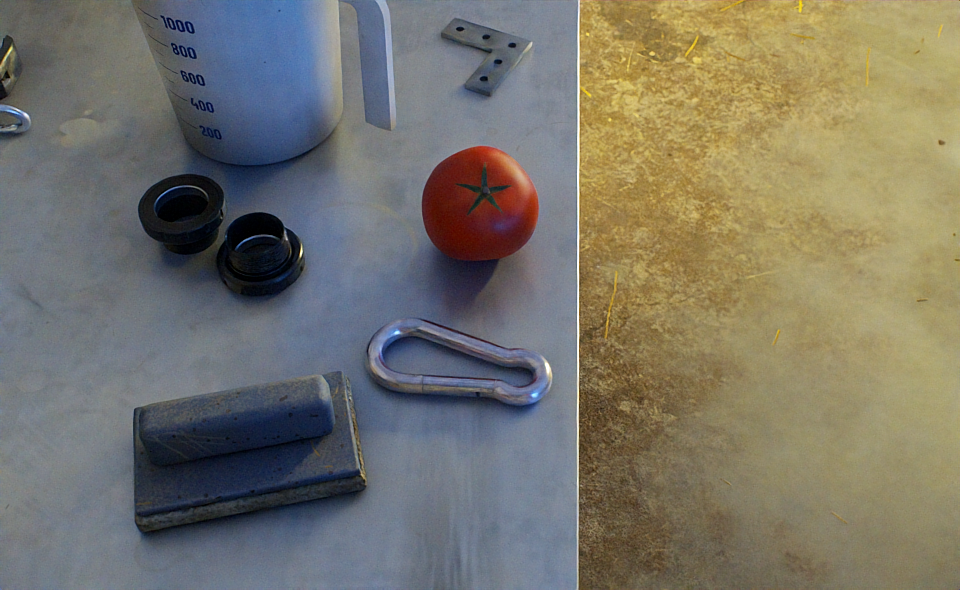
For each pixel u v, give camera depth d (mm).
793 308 1813
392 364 627
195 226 663
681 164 2032
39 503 577
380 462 587
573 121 752
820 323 1792
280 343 639
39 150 748
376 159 734
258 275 658
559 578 543
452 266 672
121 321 652
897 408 1685
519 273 668
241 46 654
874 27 2270
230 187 721
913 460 1627
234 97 683
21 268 681
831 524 1565
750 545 1549
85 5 850
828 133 2074
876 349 1756
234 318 651
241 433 558
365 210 704
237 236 672
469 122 754
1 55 778
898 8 2308
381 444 594
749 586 1510
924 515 1570
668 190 1991
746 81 2174
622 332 1791
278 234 676
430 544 556
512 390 601
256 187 720
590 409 1699
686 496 1600
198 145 732
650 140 2075
